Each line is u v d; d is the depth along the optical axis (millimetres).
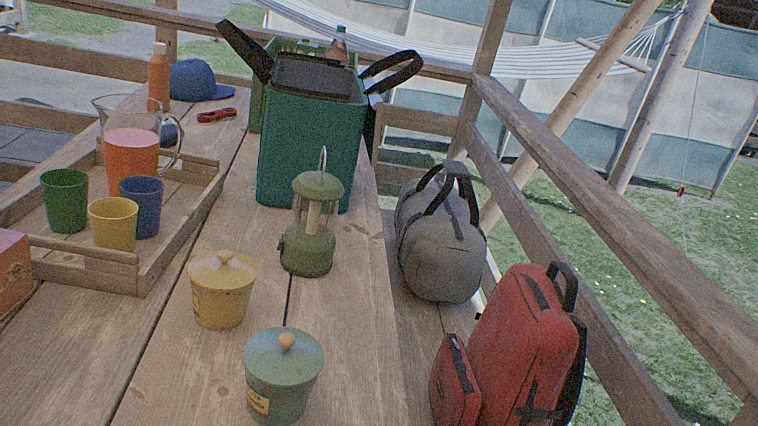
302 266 974
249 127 1573
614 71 2676
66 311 793
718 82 3936
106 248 818
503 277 1044
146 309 830
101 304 820
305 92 1086
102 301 827
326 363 804
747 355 710
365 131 1338
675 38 2934
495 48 2100
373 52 2087
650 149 4136
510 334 961
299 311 899
